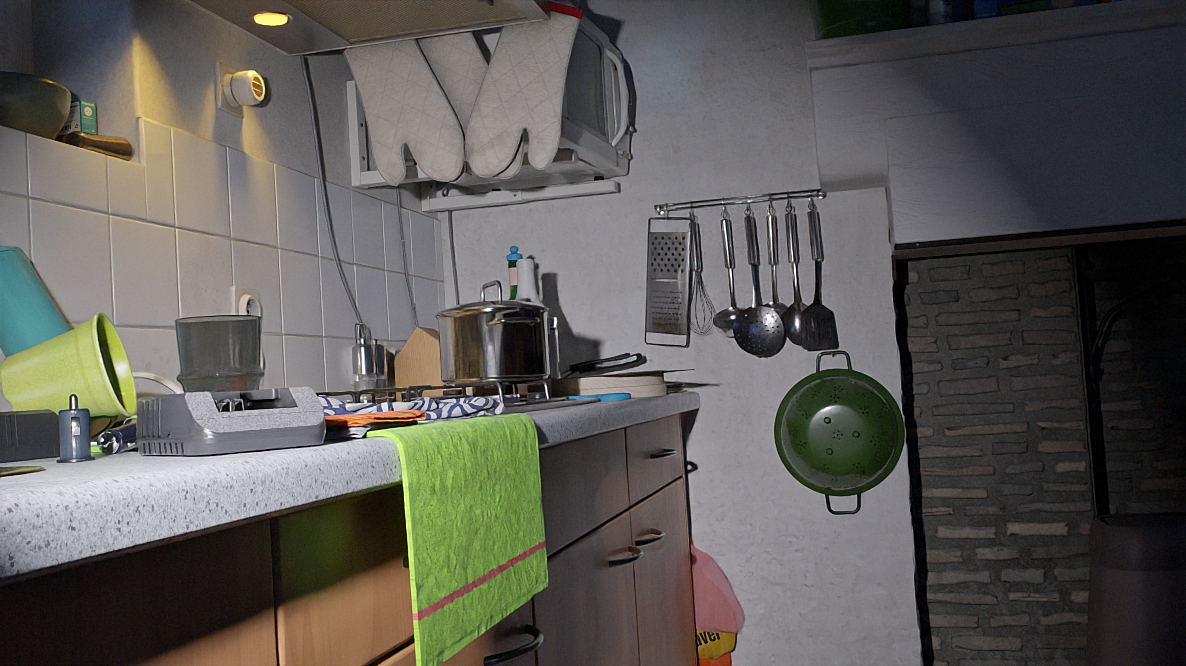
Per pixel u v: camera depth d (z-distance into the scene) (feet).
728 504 8.557
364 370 6.976
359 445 2.819
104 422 4.047
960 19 7.709
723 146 8.663
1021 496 8.832
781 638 8.447
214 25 6.091
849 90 7.817
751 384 8.547
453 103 6.746
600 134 7.981
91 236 4.935
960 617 8.890
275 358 6.412
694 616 8.457
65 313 4.738
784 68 8.560
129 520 1.900
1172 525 7.697
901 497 8.273
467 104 6.725
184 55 5.790
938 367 8.986
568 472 5.139
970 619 8.872
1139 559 7.495
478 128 6.572
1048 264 8.818
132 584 2.075
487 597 3.548
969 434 8.922
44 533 1.703
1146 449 9.465
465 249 9.121
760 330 8.318
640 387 7.204
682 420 8.666
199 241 5.749
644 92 8.809
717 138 8.672
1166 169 7.275
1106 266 9.577
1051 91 7.507
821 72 7.868
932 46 7.633
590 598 5.364
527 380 5.789
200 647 2.267
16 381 3.039
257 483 2.306
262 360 6.160
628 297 8.802
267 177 6.469
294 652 2.628
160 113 5.548
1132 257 9.550
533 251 8.977
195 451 2.494
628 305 8.788
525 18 6.467
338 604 2.859
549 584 4.711
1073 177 7.404
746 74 8.627
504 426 3.880
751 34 8.637
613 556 5.899
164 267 5.442
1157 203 7.240
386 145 6.705
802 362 8.464
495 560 3.650
